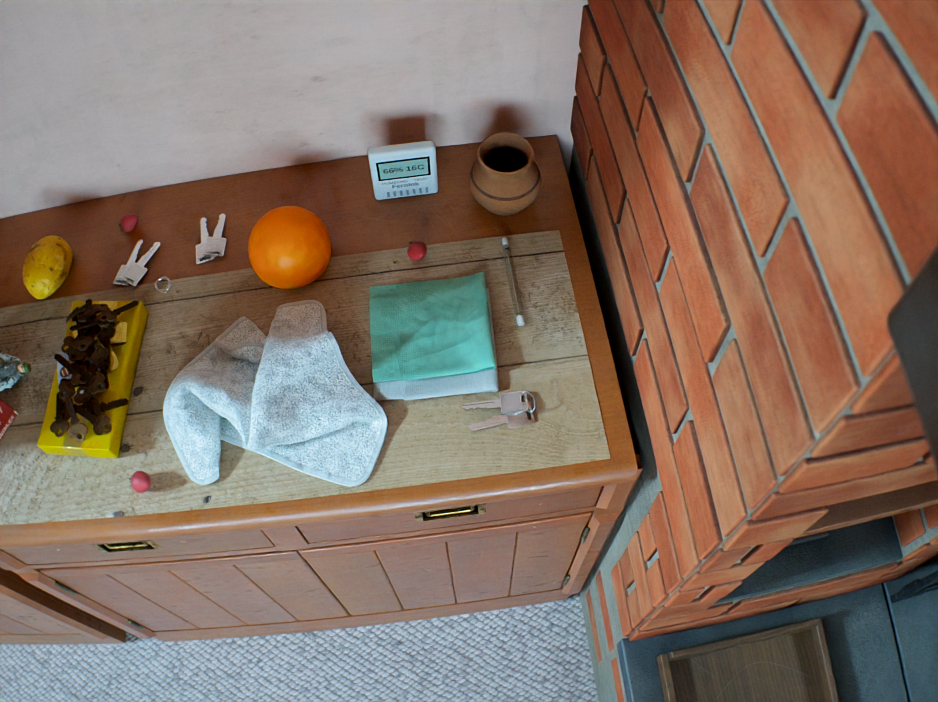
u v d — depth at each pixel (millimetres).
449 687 1463
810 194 433
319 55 902
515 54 945
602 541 1146
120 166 998
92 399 859
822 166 413
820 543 1007
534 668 1479
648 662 1106
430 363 906
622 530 1091
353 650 1496
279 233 921
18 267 988
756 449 566
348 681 1467
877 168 355
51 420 854
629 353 908
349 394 879
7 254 999
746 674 1085
